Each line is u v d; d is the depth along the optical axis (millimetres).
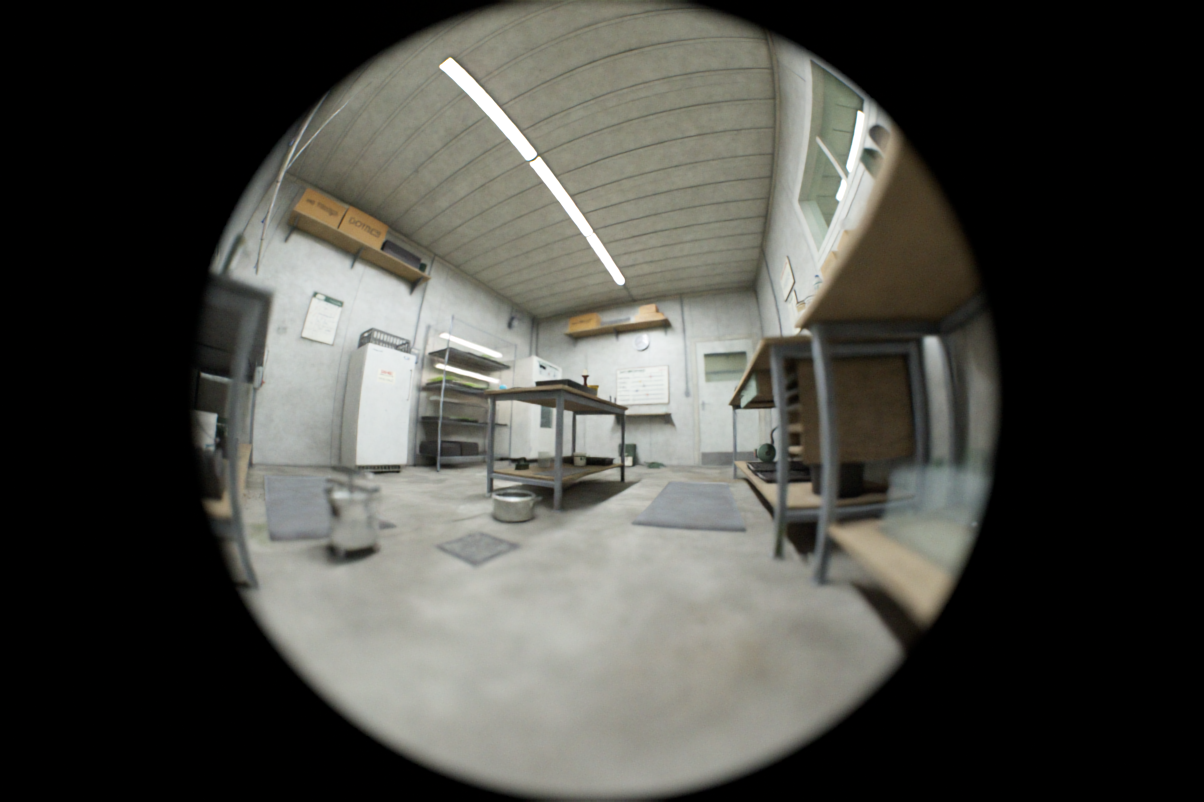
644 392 4544
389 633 372
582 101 1407
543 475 1801
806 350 868
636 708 280
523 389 1786
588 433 4891
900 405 700
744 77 976
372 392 2112
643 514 1533
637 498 1986
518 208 2626
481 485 2246
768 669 312
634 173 2160
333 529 621
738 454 3798
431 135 1513
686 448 4150
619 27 736
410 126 1348
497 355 4182
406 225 2606
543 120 1570
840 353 806
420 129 1408
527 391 1787
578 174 2192
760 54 705
